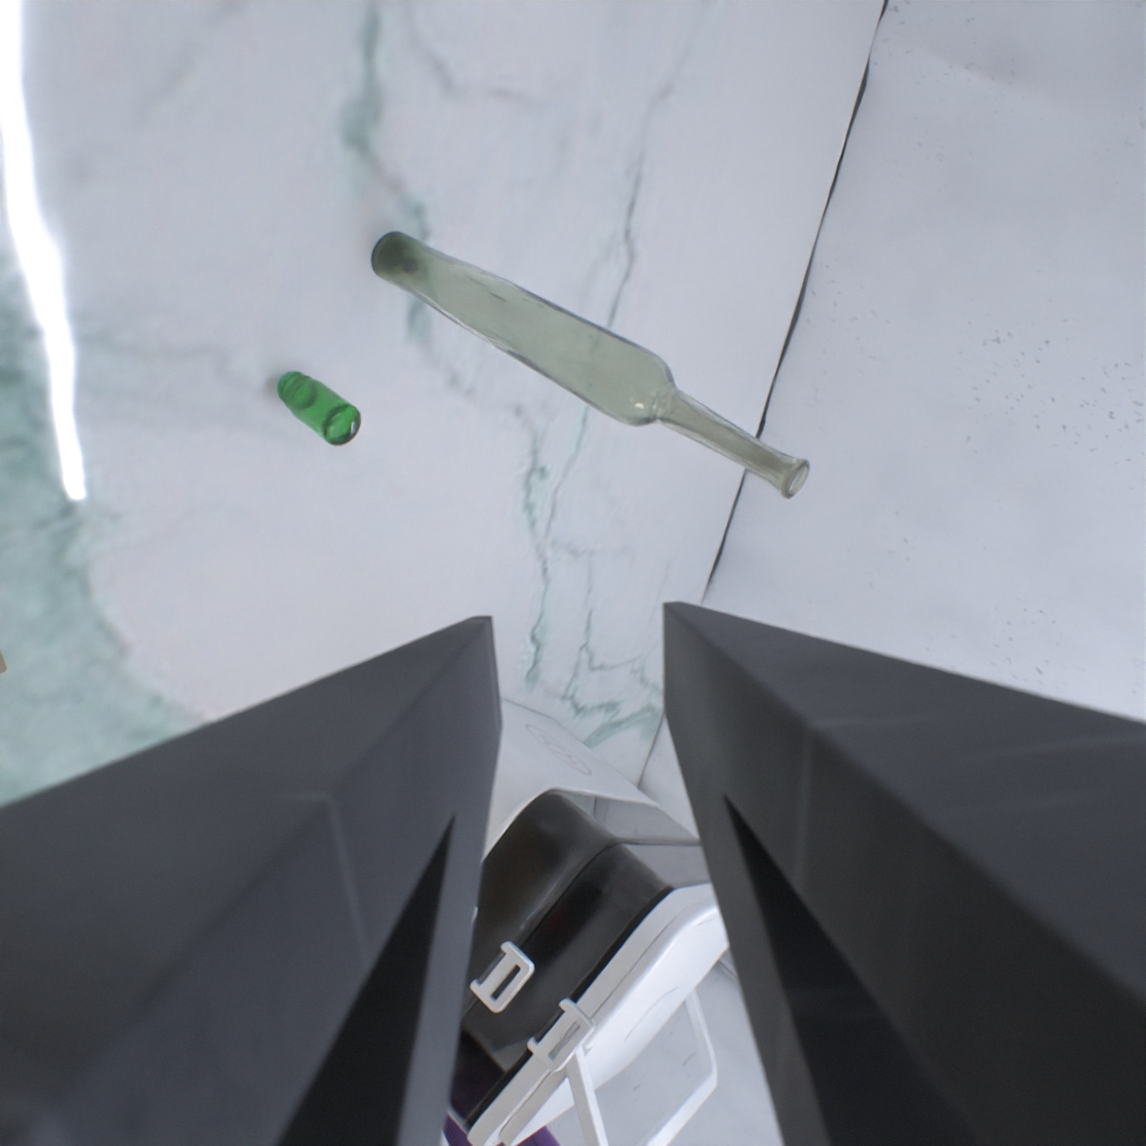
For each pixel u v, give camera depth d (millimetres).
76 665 421
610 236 564
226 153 343
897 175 711
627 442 722
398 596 600
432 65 394
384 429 506
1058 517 721
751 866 51
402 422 514
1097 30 561
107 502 390
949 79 645
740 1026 1175
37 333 323
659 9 480
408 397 507
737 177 635
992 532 768
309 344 433
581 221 535
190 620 467
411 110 400
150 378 374
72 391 348
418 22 374
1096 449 676
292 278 404
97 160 305
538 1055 500
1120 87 565
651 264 614
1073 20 569
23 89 271
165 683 476
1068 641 749
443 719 54
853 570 894
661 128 541
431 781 50
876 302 772
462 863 57
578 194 520
